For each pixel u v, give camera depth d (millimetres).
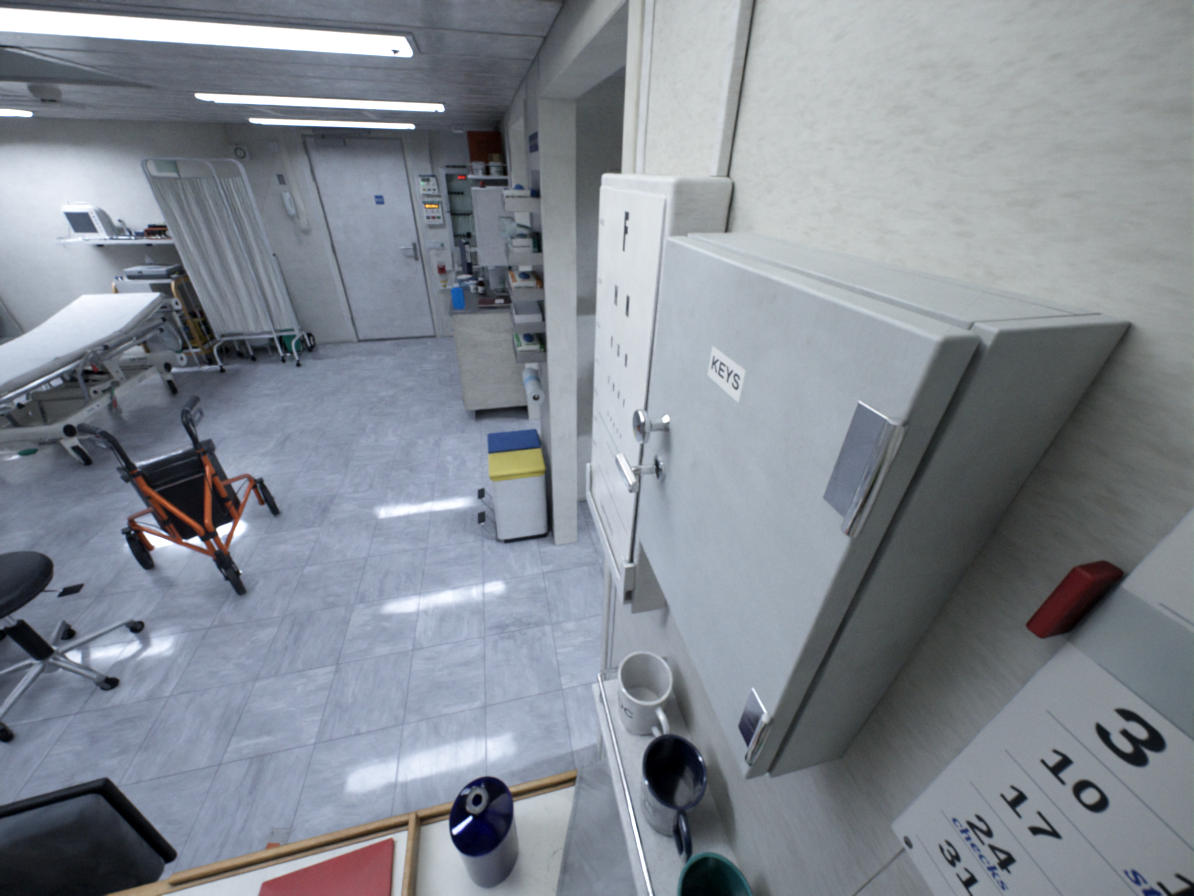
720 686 343
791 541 236
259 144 4116
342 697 1721
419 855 784
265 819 1397
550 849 794
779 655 258
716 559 327
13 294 4277
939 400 160
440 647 1906
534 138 1645
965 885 236
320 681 1773
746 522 279
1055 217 177
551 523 2571
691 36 445
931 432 168
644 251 454
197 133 3984
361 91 2141
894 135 241
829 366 196
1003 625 212
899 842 288
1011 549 205
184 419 1916
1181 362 149
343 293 4899
